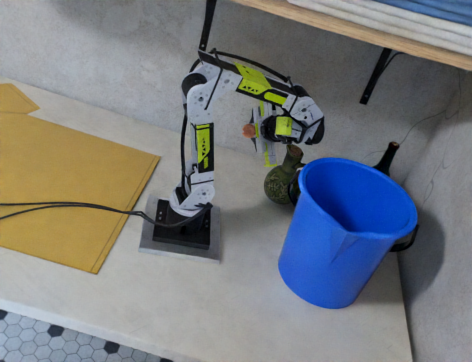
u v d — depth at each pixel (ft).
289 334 3.868
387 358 3.928
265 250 4.498
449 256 4.023
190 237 4.254
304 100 3.800
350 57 4.910
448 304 3.828
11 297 3.574
